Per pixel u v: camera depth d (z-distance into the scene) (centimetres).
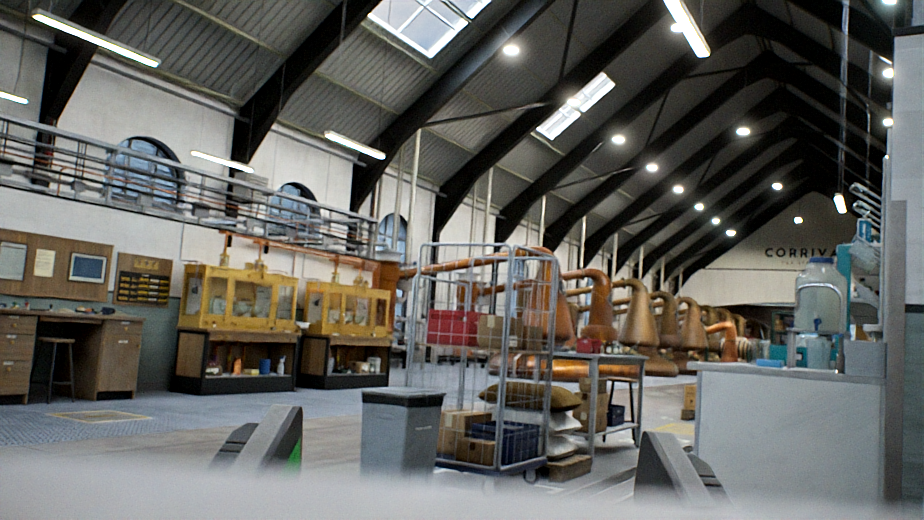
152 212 1359.2
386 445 390.1
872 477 263.9
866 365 269.0
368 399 397.6
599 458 618.4
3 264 736.0
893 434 240.7
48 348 779.5
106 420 633.8
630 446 705.5
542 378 1714.9
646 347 2502.2
